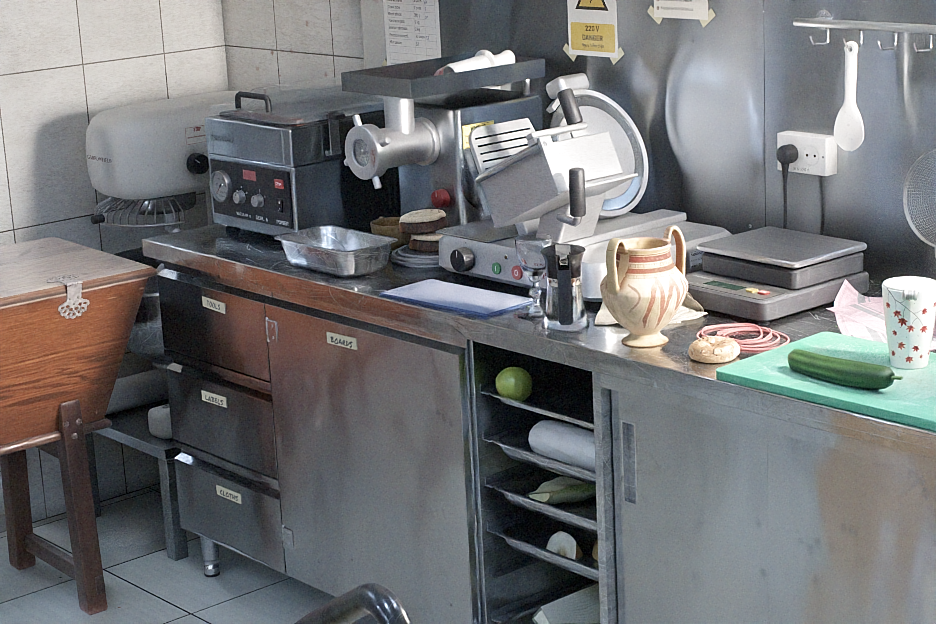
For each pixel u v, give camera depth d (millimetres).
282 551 4153
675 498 3192
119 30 4874
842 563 2907
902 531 2803
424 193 4040
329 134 4077
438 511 3677
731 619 3150
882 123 3475
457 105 3941
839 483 2878
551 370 3682
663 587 3262
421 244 3891
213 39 5074
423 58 4449
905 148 3447
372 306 3652
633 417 3230
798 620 3004
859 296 3431
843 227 3595
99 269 4216
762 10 3636
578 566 3462
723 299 3352
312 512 4026
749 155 3738
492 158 3635
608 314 3394
